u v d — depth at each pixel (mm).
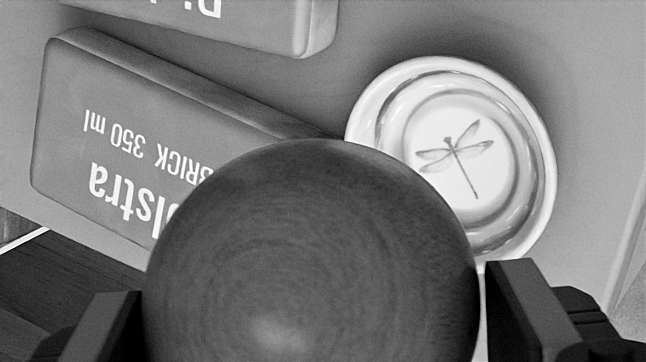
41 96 553
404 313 142
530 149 459
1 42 600
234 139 503
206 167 516
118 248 607
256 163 156
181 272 145
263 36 478
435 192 164
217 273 141
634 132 448
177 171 525
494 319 159
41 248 1862
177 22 498
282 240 141
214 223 147
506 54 464
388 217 148
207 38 534
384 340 140
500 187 474
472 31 468
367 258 142
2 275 1932
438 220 155
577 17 444
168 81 521
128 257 605
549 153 443
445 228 156
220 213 148
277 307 136
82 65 533
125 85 524
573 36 447
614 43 440
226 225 145
